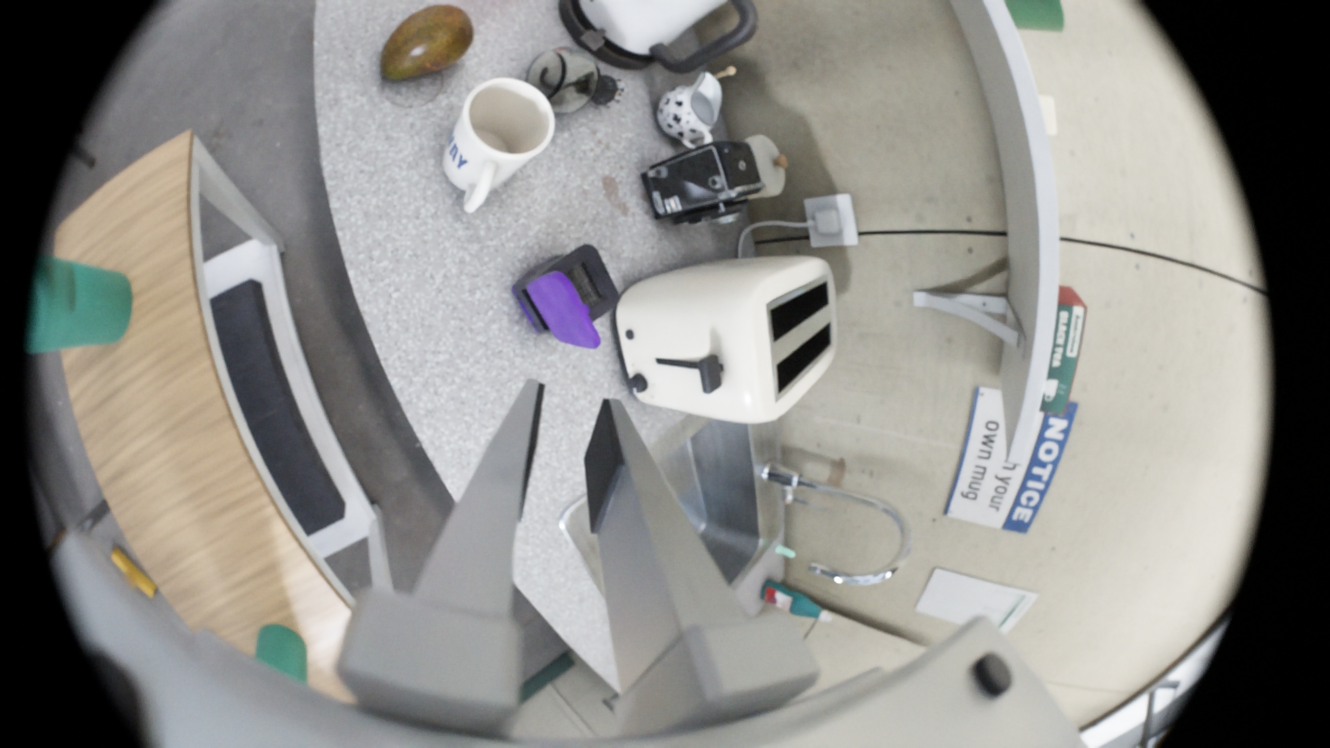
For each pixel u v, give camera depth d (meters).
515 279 0.341
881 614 0.761
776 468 0.740
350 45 0.154
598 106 0.363
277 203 0.587
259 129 0.447
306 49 0.434
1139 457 0.173
